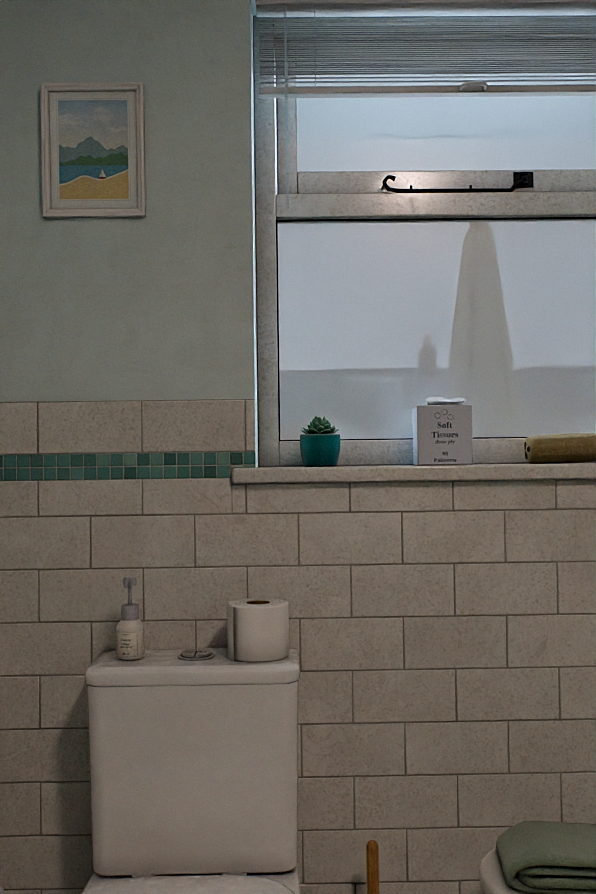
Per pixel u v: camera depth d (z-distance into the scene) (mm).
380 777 1726
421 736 1729
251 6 1850
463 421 1756
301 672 1728
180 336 1743
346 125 1959
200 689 1538
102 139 1736
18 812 1715
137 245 1745
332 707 1727
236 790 1539
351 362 1936
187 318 1744
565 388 1942
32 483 1727
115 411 1731
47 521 1725
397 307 1940
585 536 1740
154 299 1744
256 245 1910
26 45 1749
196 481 1731
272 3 1784
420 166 1960
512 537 1738
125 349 1741
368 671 1730
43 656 1721
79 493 1727
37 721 1718
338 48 1823
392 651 1731
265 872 1542
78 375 1739
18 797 1715
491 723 1731
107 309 1742
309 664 1728
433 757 1728
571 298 1945
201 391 1742
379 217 1928
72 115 1734
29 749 1717
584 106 1967
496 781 1729
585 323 1945
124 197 1738
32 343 1739
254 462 1733
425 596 1734
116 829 1536
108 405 1731
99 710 1536
